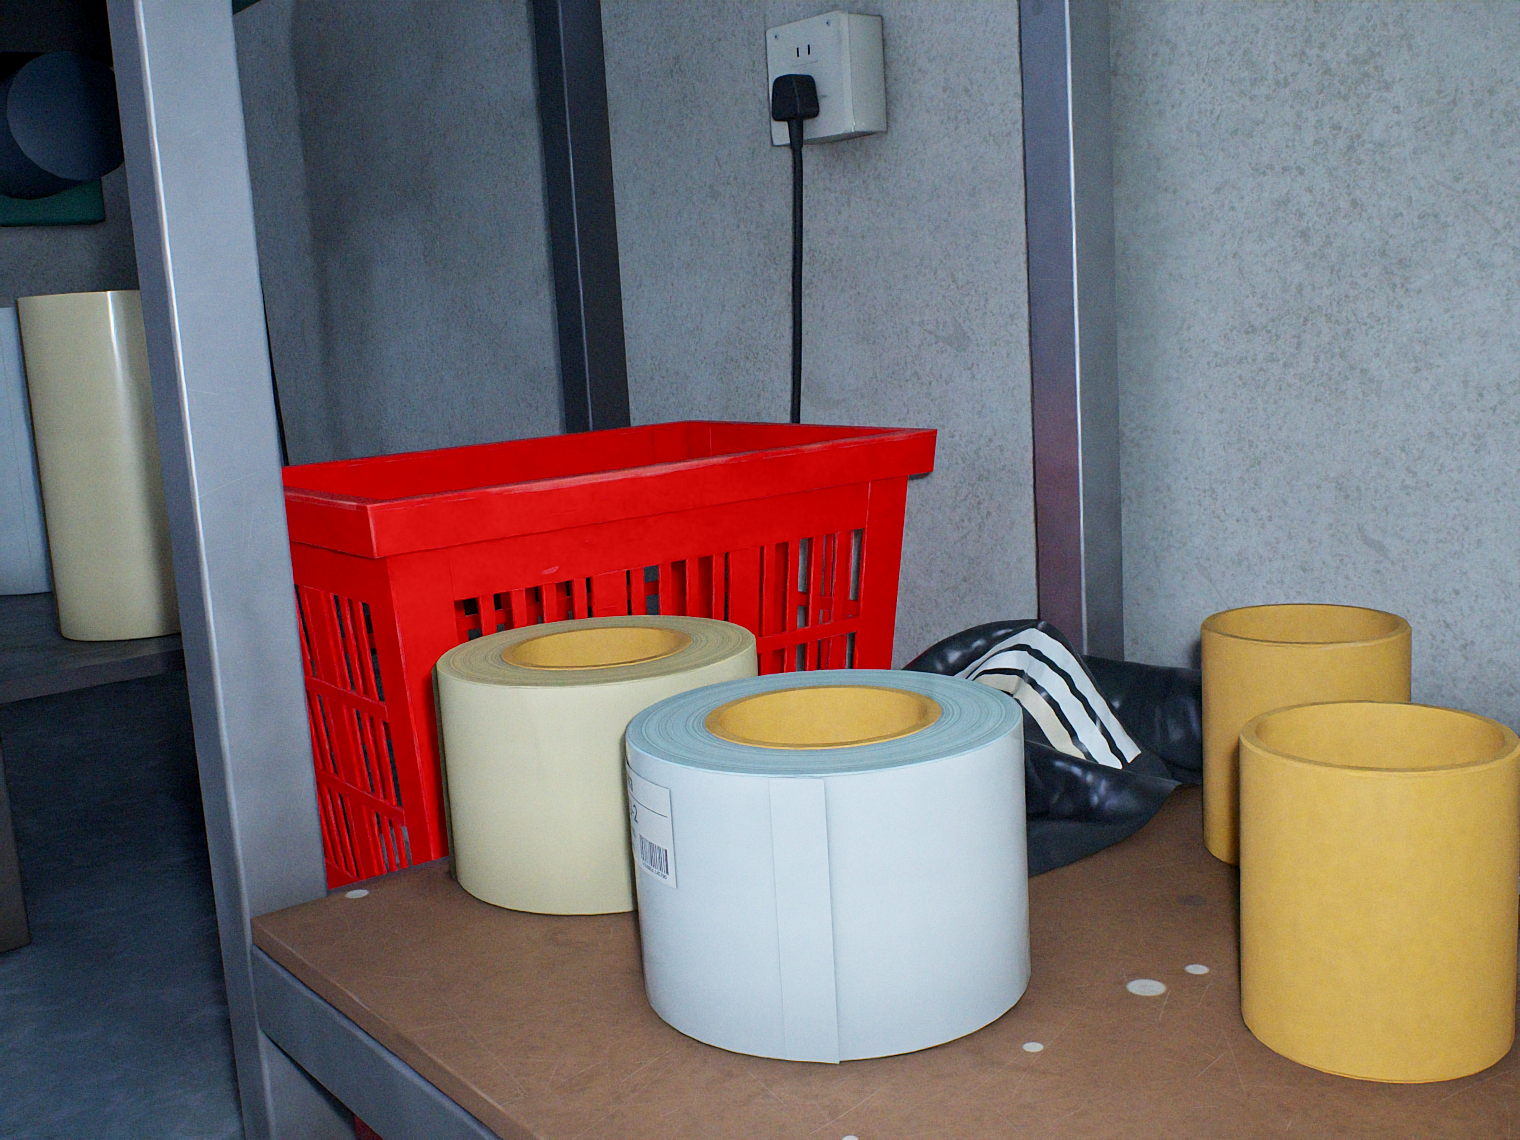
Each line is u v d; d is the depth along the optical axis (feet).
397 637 2.722
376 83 5.971
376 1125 1.925
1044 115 3.168
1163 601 3.382
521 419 5.469
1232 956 1.903
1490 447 2.759
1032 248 3.246
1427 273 2.803
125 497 3.670
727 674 2.203
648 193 4.666
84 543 3.685
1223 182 3.108
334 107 6.297
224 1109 2.614
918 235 3.803
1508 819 1.568
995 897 1.750
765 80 4.166
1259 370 3.108
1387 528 2.939
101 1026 2.958
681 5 4.405
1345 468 2.990
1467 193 2.723
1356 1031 1.584
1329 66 2.891
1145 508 3.383
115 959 3.277
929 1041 1.713
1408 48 2.767
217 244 2.110
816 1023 1.687
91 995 3.102
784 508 3.204
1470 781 1.531
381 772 3.527
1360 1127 1.504
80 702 5.649
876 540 3.379
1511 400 2.716
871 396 4.023
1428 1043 1.569
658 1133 1.575
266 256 7.094
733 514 3.125
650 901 1.805
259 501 2.179
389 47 5.843
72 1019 2.996
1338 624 2.295
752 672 2.280
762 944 1.690
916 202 3.791
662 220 4.630
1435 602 2.885
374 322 6.295
